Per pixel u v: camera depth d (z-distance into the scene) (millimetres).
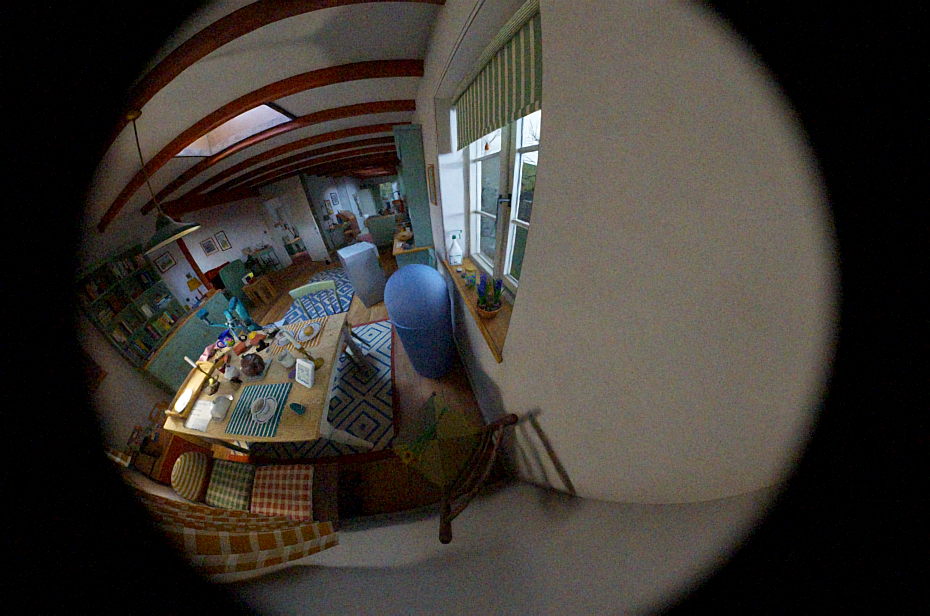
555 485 333
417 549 211
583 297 230
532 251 328
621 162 127
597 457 205
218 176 1061
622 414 170
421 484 765
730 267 57
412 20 324
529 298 374
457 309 1293
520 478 611
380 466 838
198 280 1235
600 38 63
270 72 326
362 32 333
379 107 1124
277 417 487
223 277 1726
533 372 409
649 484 101
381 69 616
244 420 425
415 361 1278
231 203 2403
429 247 1676
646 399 138
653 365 133
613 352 189
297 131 1153
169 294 765
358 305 2350
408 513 566
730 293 58
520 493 453
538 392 396
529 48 215
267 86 404
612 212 158
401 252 1722
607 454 185
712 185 55
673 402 105
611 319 188
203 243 2387
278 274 3576
